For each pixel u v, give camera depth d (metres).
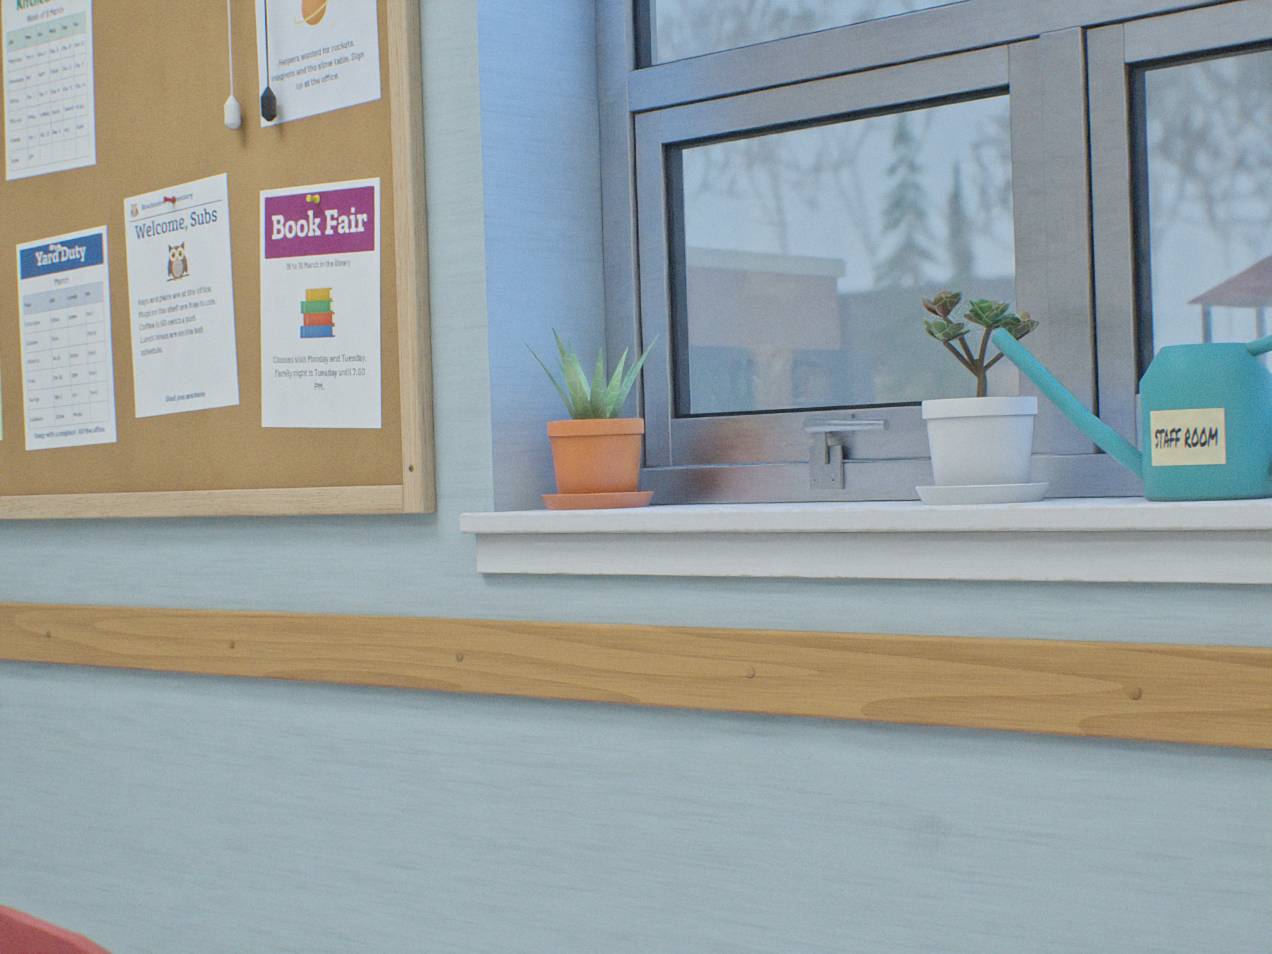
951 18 2.040
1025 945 1.798
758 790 1.995
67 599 2.793
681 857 2.063
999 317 1.869
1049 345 1.985
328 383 2.389
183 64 2.562
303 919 2.470
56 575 2.810
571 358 2.300
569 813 2.167
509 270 2.256
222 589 2.560
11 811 2.903
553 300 2.305
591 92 2.357
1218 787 1.673
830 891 1.940
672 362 2.318
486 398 2.234
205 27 2.530
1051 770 1.776
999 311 1.850
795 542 1.944
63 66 2.738
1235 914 1.666
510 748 2.224
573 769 2.161
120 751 2.719
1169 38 1.892
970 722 1.811
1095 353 1.954
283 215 2.436
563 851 2.174
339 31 2.359
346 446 2.372
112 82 2.666
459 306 2.259
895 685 1.864
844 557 1.906
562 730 2.171
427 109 2.285
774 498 2.205
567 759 2.167
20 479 2.838
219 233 2.520
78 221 2.726
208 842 2.594
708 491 2.267
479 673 2.230
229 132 2.503
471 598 2.259
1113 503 1.717
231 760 2.557
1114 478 1.933
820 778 1.944
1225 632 1.665
